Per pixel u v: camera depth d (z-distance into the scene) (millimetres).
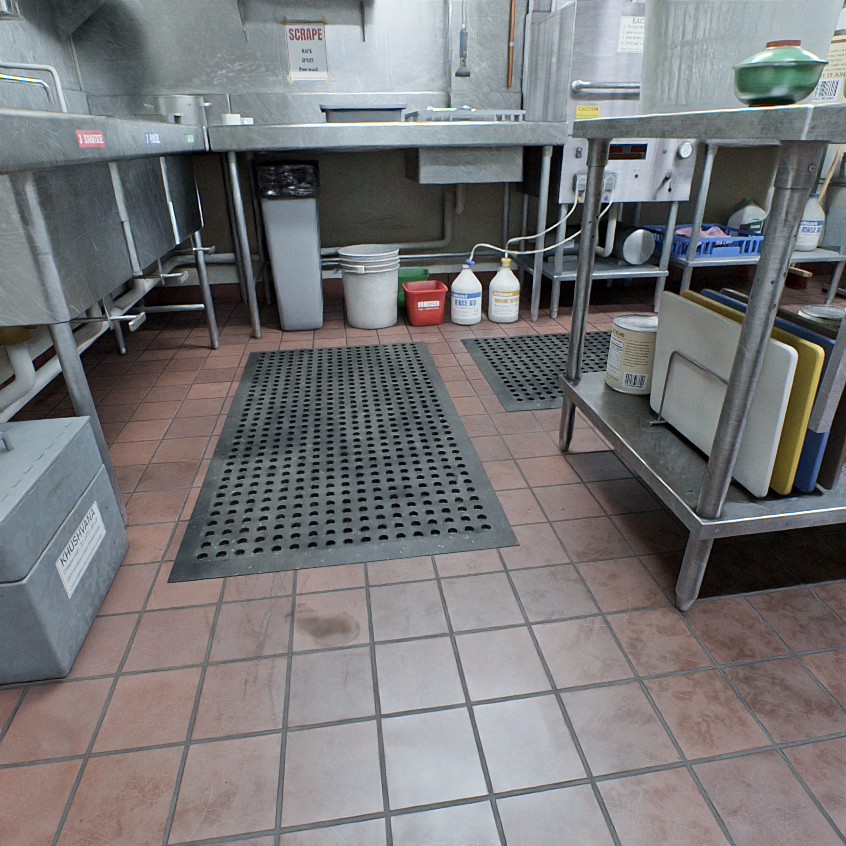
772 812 791
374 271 2678
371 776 848
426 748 887
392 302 2820
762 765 852
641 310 3073
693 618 1118
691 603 1120
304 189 2491
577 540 1340
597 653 1046
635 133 1086
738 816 787
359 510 1453
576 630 1096
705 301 1203
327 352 2500
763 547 1306
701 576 1083
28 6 2288
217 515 1447
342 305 3237
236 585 1219
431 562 1278
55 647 979
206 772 856
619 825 781
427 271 3161
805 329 1012
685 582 1096
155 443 1795
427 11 2808
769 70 823
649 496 1498
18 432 1122
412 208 3226
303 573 1251
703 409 1187
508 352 2468
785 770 844
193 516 1439
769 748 875
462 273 2801
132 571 1261
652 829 775
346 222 3207
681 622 1109
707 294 1272
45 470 995
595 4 2306
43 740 902
